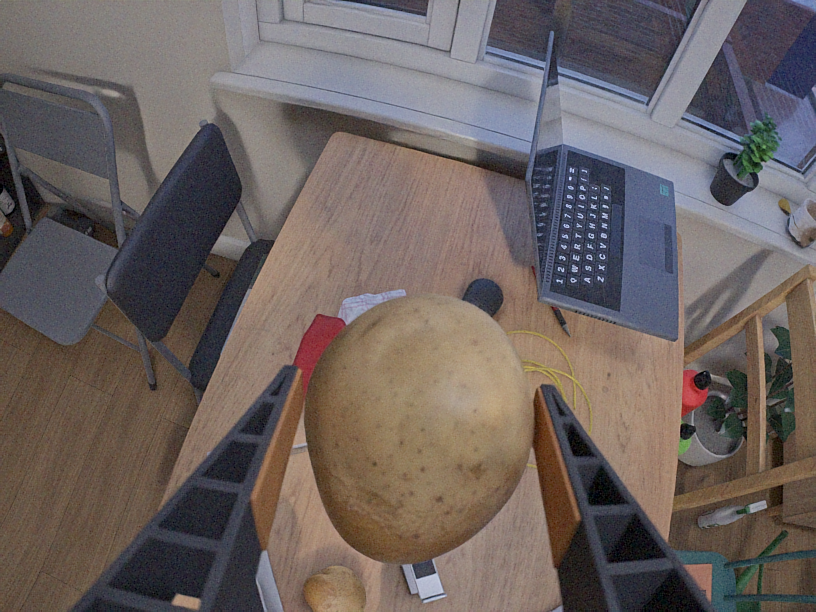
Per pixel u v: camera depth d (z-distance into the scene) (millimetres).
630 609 91
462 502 123
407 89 1049
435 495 122
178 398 1470
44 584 1124
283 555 642
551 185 731
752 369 906
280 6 1024
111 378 1468
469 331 130
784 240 970
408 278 879
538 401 139
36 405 1381
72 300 1113
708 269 1155
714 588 909
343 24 1039
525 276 905
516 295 884
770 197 1034
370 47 1059
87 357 1490
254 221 1519
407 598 630
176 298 920
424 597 524
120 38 1001
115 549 1213
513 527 692
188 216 908
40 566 1146
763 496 1468
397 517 128
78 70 1115
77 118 917
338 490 136
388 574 645
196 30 952
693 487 1477
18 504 1219
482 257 915
